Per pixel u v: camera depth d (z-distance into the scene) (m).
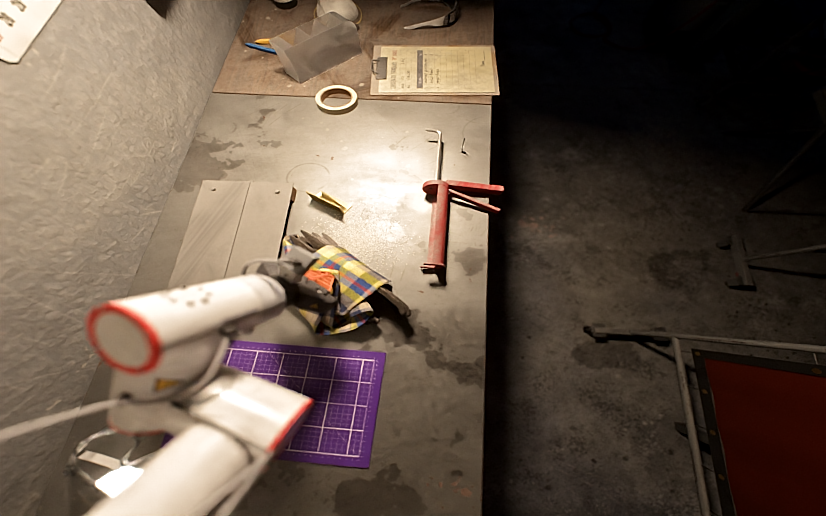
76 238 0.476
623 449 1.234
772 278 1.463
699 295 1.438
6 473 0.420
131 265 0.571
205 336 0.245
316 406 0.494
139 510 0.185
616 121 1.779
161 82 0.594
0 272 0.393
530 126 1.771
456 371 0.513
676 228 1.552
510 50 1.974
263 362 0.517
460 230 0.599
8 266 0.400
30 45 0.400
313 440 0.478
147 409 0.248
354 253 0.584
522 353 1.358
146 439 0.484
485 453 1.233
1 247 0.392
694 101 1.824
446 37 0.775
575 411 1.280
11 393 0.416
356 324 0.508
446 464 0.469
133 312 0.209
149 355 0.214
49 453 0.469
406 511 0.450
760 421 0.794
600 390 1.306
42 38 0.411
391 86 0.716
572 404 1.289
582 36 2.011
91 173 0.487
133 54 0.535
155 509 0.188
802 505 0.695
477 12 0.805
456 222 0.604
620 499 1.179
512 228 1.559
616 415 1.274
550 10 2.096
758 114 1.788
